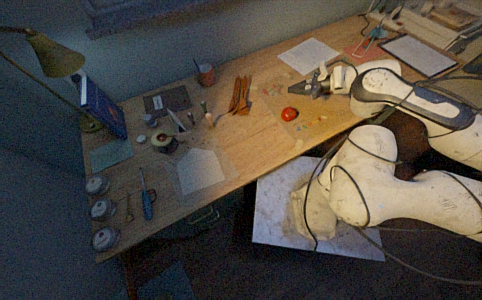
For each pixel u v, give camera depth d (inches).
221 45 34.45
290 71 35.50
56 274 28.37
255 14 32.84
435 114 15.36
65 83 26.81
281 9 34.62
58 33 22.22
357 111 21.43
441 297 40.36
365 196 12.79
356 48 36.37
